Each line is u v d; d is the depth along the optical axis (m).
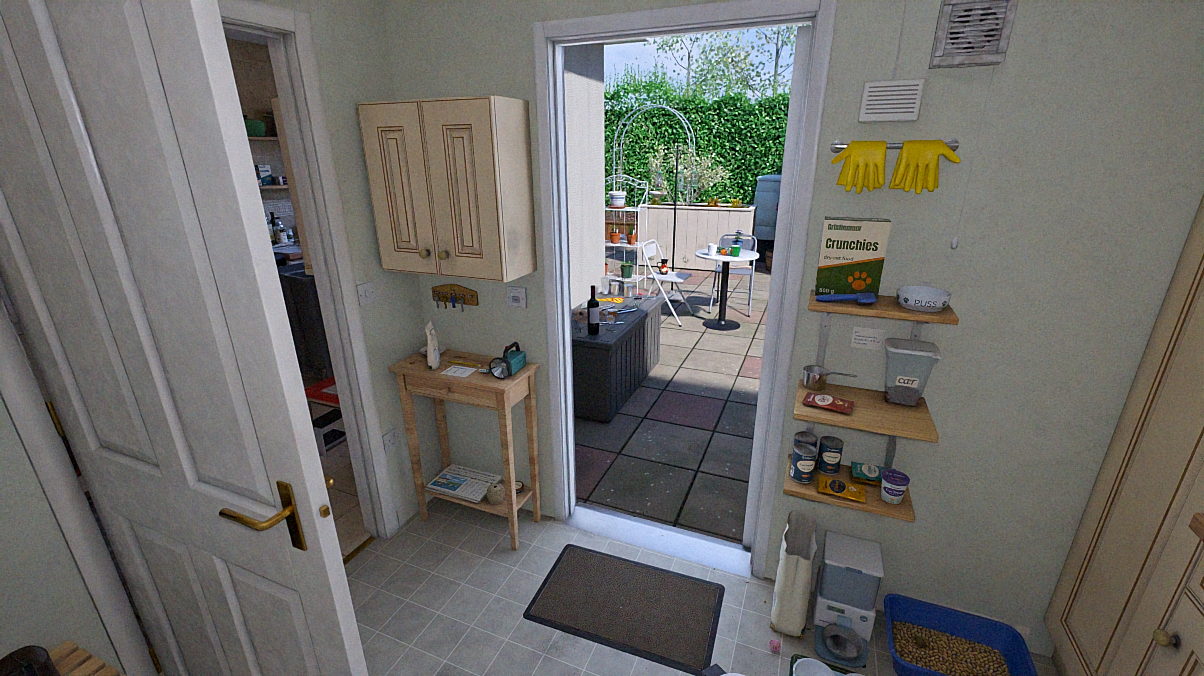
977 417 1.628
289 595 1.098
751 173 9.449
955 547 1.785
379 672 1.743
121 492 1.244
